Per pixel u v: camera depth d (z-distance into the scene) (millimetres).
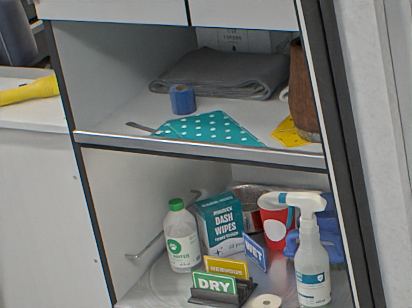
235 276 1978
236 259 2096
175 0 1491
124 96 1889
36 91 1916
